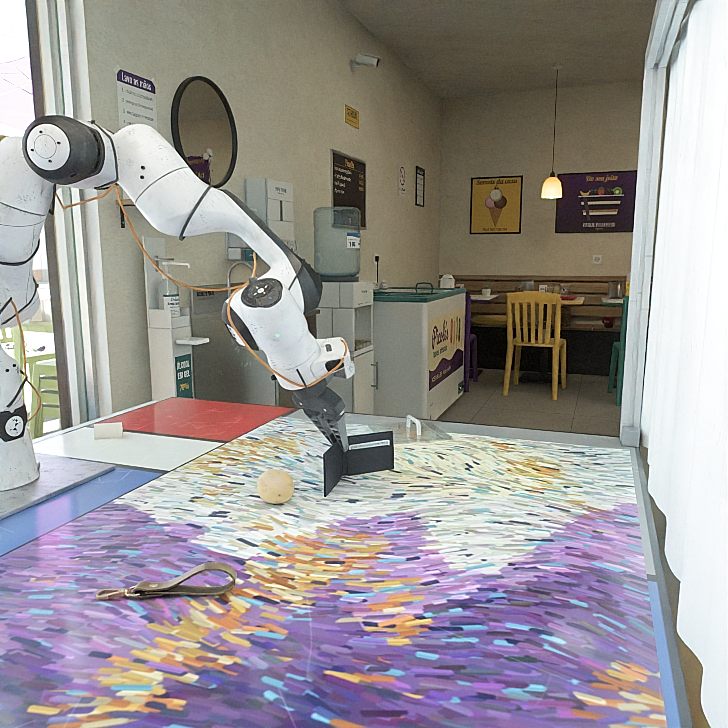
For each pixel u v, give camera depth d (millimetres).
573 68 5457
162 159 1026
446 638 710
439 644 699
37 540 957
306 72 3647
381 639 709
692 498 689
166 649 692
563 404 4858
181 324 2442
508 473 1244
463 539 957
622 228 6090
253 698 615
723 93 736
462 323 4746
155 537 966
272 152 3336
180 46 2590
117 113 2284
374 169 4778
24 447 1179
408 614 758
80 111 2184
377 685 633
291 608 771
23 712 597
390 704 606
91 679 643
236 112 2999
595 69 5488
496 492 1145
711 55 793
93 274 2276
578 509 1068
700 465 672
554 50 4973
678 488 848
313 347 1047
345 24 4122
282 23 3357
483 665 663
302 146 3653
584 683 635
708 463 657
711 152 769
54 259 2372
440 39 4711
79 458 1346
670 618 750
